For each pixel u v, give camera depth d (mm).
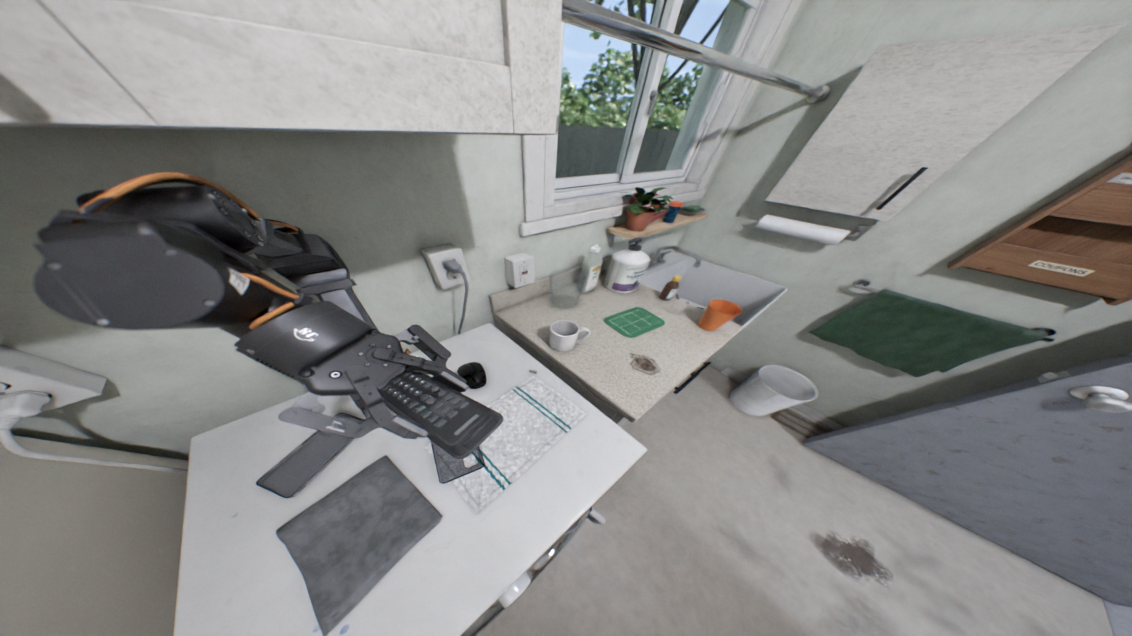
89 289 121
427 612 331
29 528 322
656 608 871
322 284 439
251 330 184
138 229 128
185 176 178
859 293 1045
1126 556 818
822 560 986
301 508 413
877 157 760
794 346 1332
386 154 432
